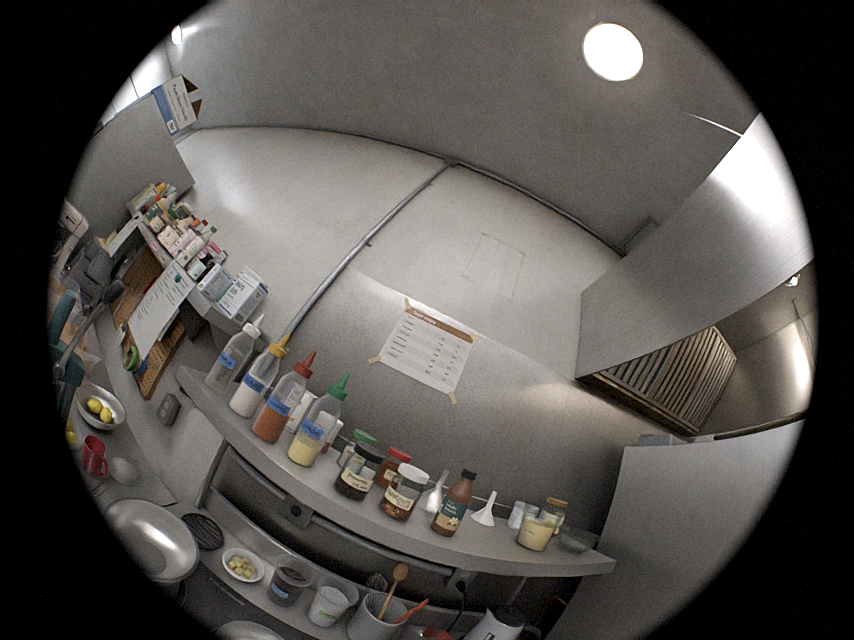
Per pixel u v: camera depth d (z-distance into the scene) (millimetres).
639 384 729
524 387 789
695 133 446
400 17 615
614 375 750
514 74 799
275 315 745
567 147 1045
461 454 647
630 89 530
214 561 180
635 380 746
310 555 395
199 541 195
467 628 278
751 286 178
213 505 342
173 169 743
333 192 1122
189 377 284
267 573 265
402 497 319
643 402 732
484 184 1417
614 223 1272
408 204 1155
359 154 1384
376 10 570
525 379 805
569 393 805
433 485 588
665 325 460
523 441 693
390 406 685
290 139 1459
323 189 1126
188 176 901
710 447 231
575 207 1361
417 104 1192
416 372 749
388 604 296
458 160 1467
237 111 1487
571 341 927
